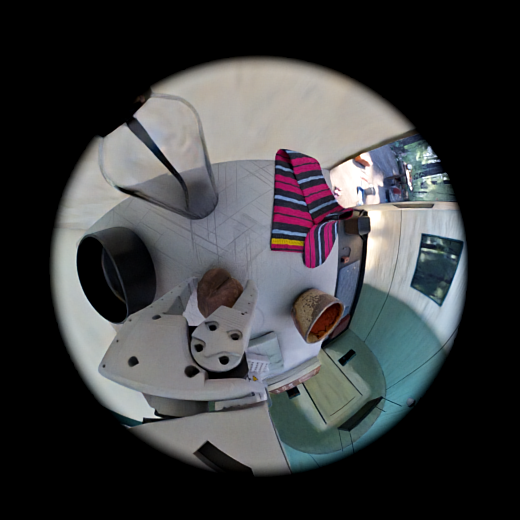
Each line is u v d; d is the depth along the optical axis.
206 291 0.092
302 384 1.268
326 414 0.607
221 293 0.090
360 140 0.081
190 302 0.118
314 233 0.133
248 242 0.119
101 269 0.054
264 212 0.114
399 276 0.851
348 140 0.093
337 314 0.133
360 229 1.311
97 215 0.085
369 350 1.287
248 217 0.111
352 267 1.503
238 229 0.112
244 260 0.123
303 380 0.248
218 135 0.099
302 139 0.121
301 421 0.629
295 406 0.906
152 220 0.082
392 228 0.861
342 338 1.896
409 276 0.675
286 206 0.115
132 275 0.056
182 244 0.100
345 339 1.839
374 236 1.214
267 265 0.132
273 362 0.179
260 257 0.127
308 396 1.016
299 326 0.123
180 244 0.099
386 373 0.631
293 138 0.121
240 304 0.069
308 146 0.140
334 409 0.632
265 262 0.130
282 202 0.113
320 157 0.176
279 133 0.111
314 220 0.129
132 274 0.056
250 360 0.133
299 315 0.127
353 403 0.569
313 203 0.121
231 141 0.121
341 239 1.287
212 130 0.085
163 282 0.103
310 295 0.136
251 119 0.078
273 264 0.134
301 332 0.118
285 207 0.115
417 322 0.447
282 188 0.108
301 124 0.084
